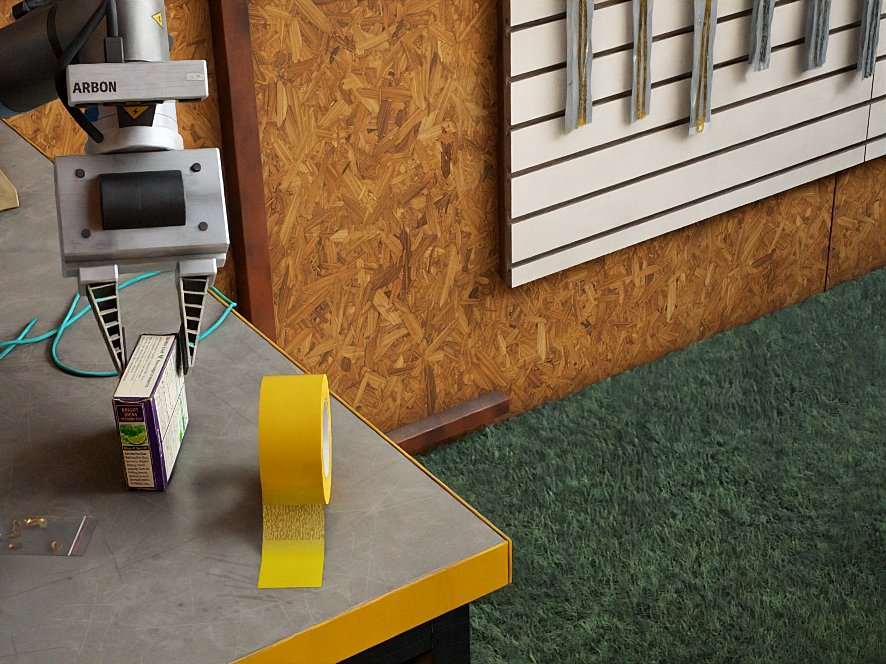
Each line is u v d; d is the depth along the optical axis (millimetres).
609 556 2576
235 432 1183
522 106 2582
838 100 2995
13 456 1164
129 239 1145
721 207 2935
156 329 1310
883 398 2939
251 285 2428
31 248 1434
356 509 1101
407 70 2480
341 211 2517
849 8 2913
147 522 1094
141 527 1090
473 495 2718
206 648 987
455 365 2782
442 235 2650
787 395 2952
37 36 1211
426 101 2524
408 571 1044
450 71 2526
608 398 2961
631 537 2616
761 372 3017
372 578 1039
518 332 2834
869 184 3208
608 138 2713
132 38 1179
